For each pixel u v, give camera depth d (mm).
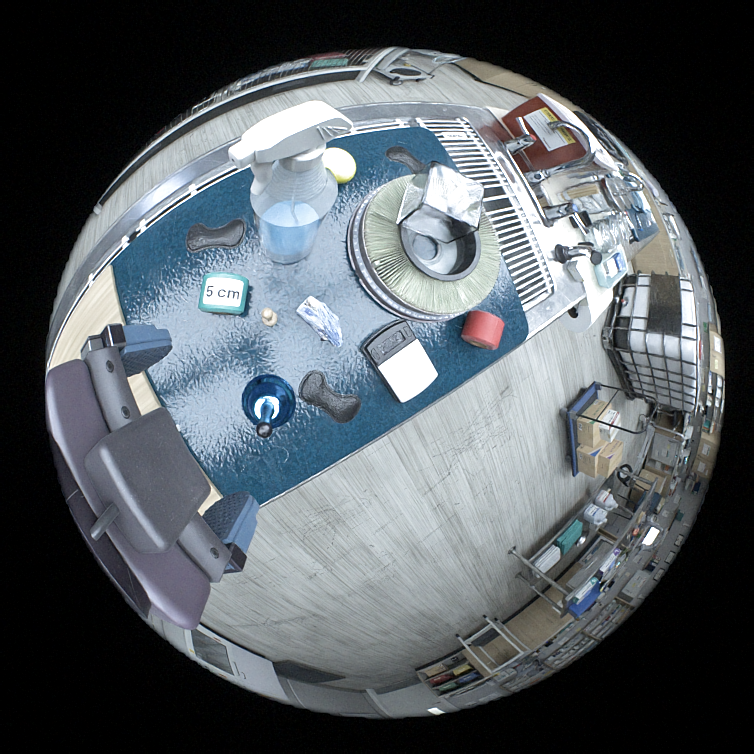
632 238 785
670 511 2391
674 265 1547
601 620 1687
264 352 381
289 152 126
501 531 2030
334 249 388
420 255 432
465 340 467
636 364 1915
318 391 411
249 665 1119
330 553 1536
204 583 64
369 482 1535
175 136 668
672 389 1619
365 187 382
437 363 474
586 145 296
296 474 425
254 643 1470
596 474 1834
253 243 347
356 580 1641
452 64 1101
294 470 423
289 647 1592
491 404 1726
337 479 1469
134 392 304
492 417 1748
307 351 402
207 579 67
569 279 602
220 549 85
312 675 1726
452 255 440
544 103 270
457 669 2115
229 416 377
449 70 1138
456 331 476
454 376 489
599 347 2112
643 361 1802
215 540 86
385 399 454
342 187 371
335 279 397
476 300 413
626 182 653
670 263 1608
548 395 1915
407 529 1686
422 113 403
